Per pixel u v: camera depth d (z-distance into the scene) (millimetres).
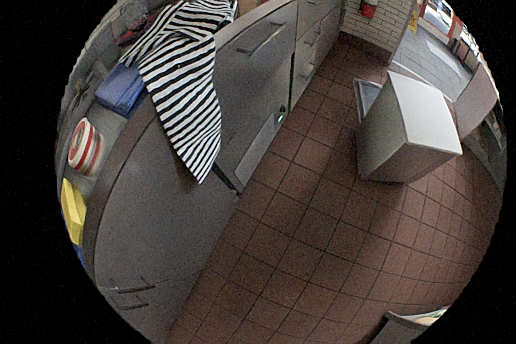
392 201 1050
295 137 1224
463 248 824
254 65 490
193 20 280
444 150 579
